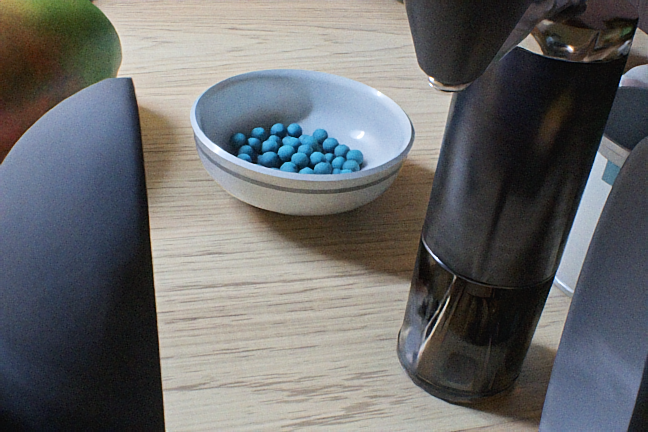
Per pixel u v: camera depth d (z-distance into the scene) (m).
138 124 0.055
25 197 0.053
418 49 0.170
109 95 0.058
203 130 0.380
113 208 0.050
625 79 0.489
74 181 0.052
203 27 0.545
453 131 0.256
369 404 0.296
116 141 0.053
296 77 0.418
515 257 0.261
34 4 0.356
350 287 0.347
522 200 0.249
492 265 0.264
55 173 0.053
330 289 0.345
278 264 0.354
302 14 0.582
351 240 0.374
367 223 0.386
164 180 0.395
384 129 0.405
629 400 0.082
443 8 0.156
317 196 0.347
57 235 0.050
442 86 0.174
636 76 0.492
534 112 0.233
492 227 0.257
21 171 0.055
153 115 0.444
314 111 0.424
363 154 0.407
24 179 0.054
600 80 0.230
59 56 0.357
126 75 0.478
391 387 0.304
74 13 0.374
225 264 0.350
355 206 0.361
